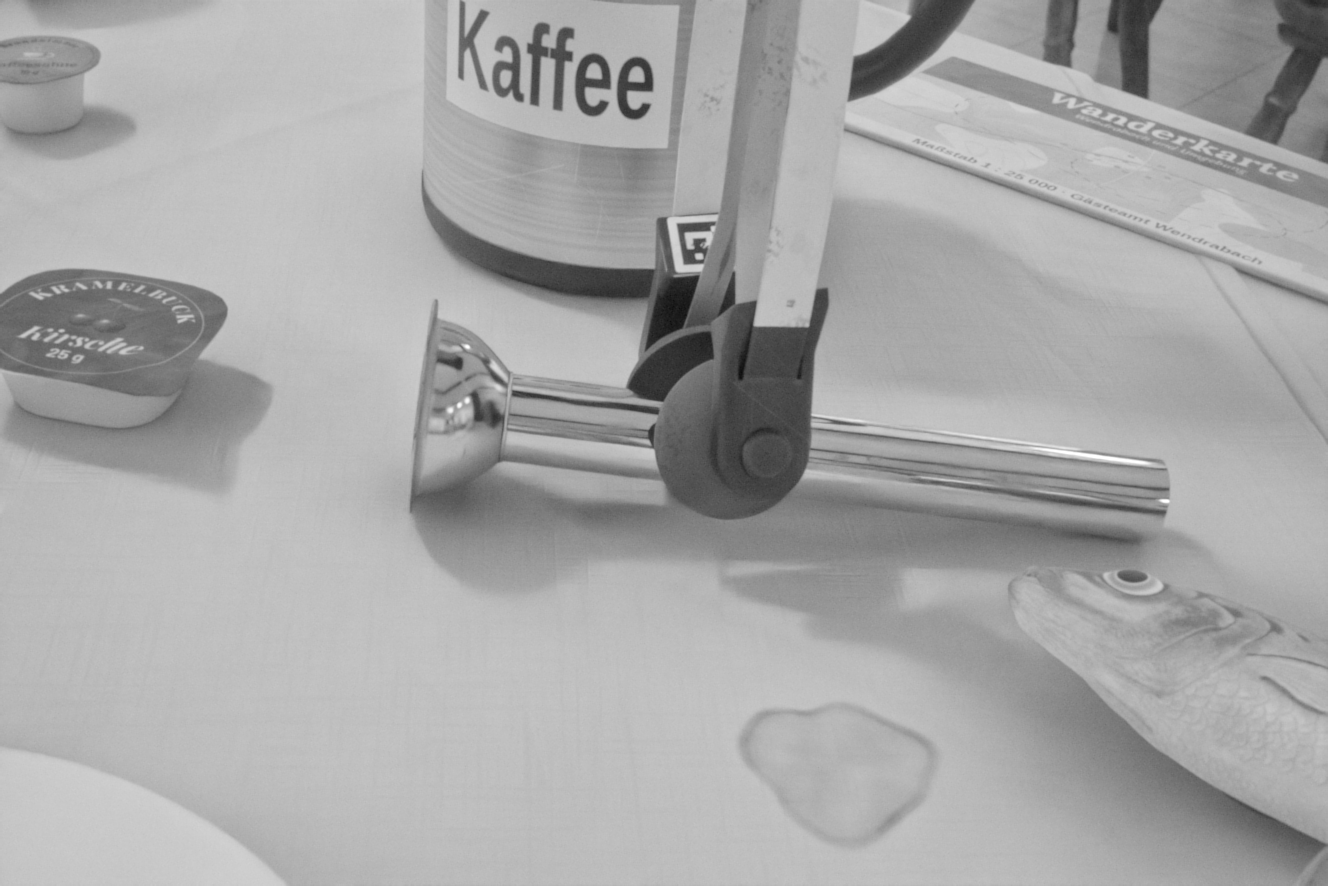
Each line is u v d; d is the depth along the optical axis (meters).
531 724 0.379
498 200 0.528
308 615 0.403
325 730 0.372
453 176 0.538
